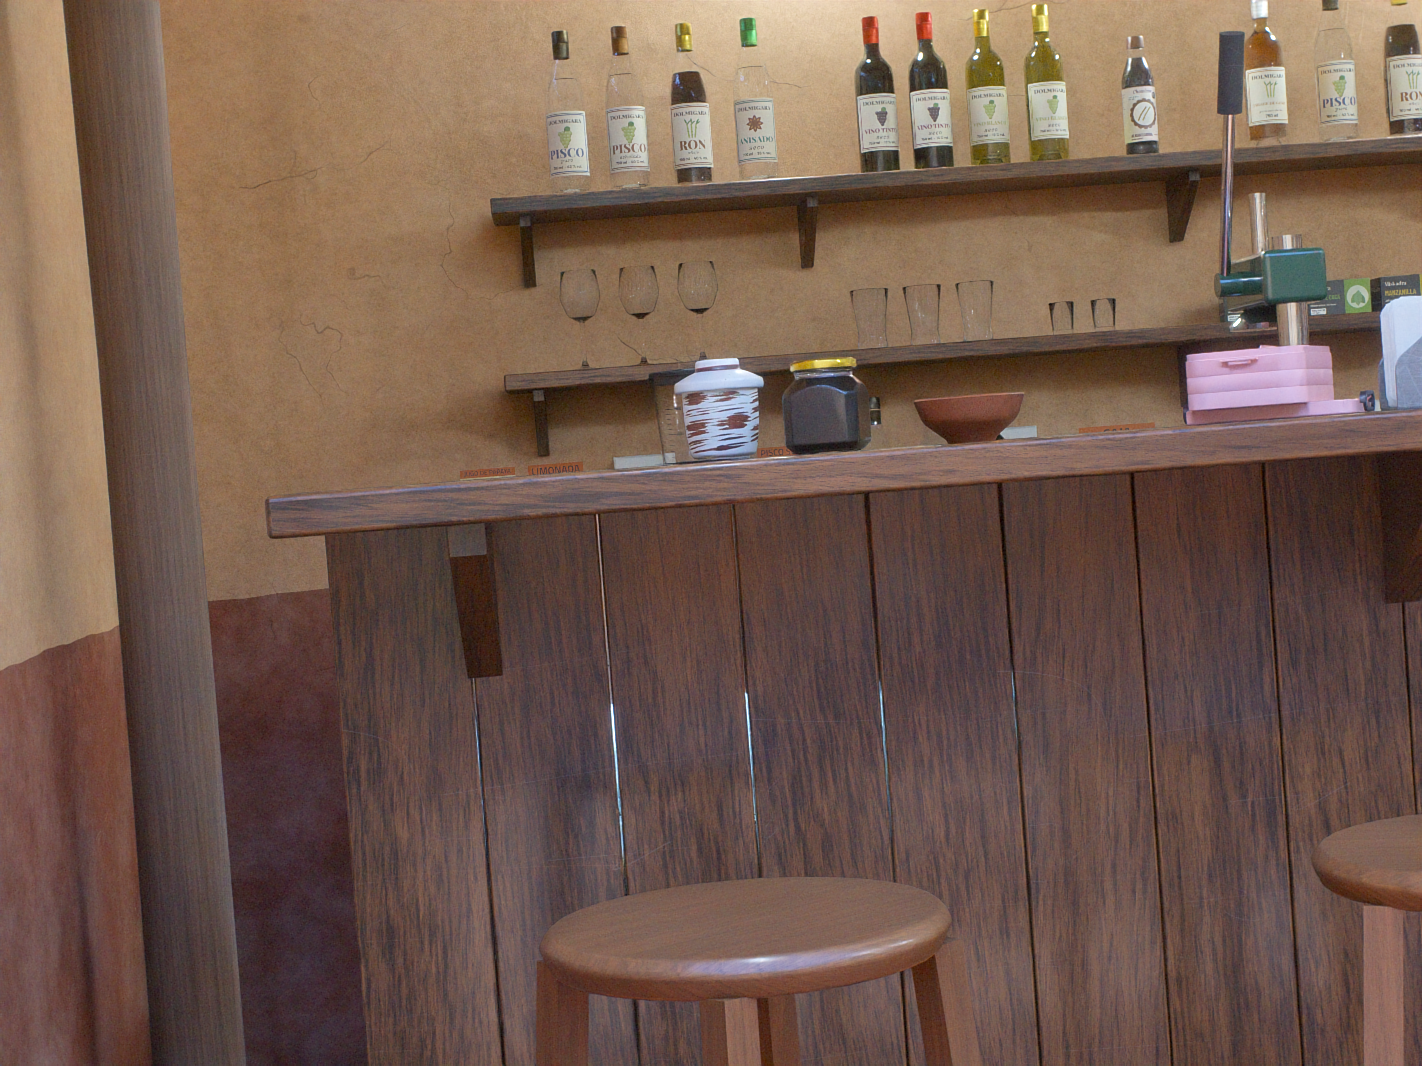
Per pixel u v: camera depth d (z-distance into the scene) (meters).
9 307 3.228
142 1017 3.764
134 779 3.400
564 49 4.314
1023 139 4.503
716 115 4.461
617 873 2.369
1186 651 2.402
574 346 4.456
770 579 2.371
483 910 2.361
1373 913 1.838
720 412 2.357
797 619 2.374
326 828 4.451
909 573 2.380
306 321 4.420
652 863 2.371
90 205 3.361
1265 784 2.412
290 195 4.411
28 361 3.319
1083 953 2.405
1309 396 2.296
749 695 2.373
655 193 4.238
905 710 2.384
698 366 2.382
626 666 2.363
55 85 3.655
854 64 4.476
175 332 3.387
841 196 4.362
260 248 4.410
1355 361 4.561
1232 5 4.523
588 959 1.744
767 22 4.463
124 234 3.345
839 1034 2.390
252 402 4.418
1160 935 2.410
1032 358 4.517
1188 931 2.411
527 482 2.146
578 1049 1.861
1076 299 4.520
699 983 1.691
